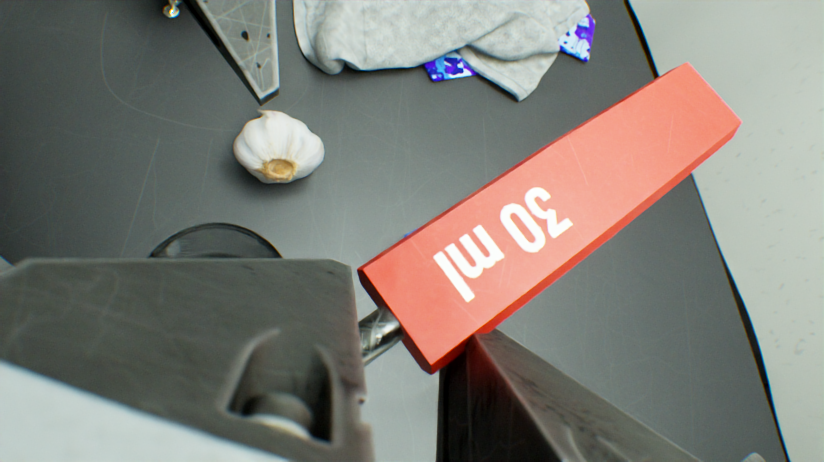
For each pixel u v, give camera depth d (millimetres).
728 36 510
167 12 434
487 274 89
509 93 522
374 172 447
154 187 388
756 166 490
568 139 101
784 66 455
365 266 88
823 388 445
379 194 442
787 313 480
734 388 483
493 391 71
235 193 405
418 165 462
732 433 465
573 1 570
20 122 373
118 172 383
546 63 528
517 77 516
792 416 471
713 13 524
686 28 558
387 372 393
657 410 450
